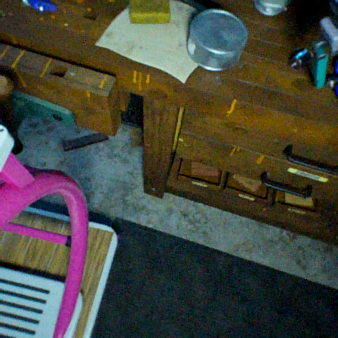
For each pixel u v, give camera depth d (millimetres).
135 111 1407
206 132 786
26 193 455
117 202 1378
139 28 612
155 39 603
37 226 1126
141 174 1437
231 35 554
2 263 1071
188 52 583
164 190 1327
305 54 576
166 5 600
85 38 595
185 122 774
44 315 945
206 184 1213
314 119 550
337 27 415
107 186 1405
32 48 607
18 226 916
